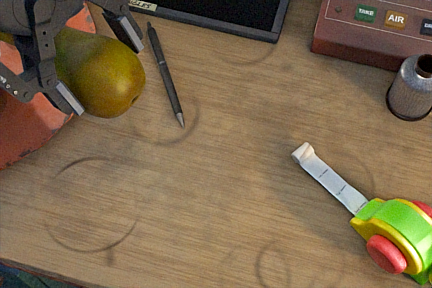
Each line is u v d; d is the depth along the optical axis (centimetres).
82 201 63.6
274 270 60.4
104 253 61.3
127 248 61.5
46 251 61.5
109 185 64.3
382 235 57.1
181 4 72.6
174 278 60.2
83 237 62.1
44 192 64.1
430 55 61.6
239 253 61.1
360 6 67.8
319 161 64.9
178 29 72.3
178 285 59.9
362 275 60.0
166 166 65.1
